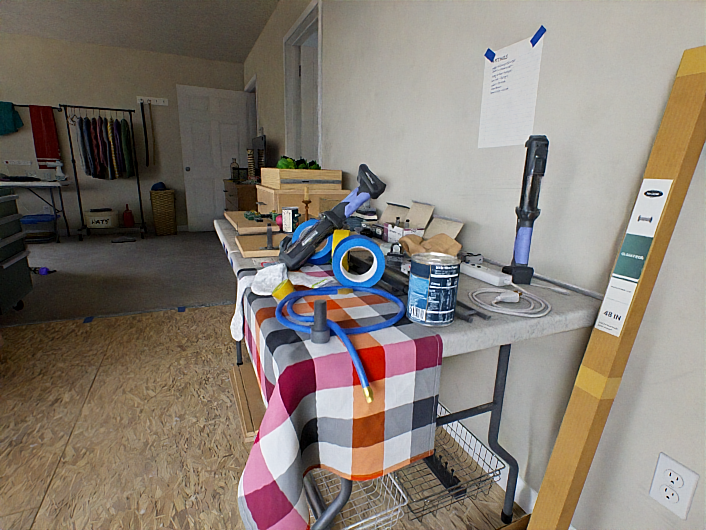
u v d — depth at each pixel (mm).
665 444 793
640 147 793
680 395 761
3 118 4469
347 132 2205
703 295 714
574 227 944
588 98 886
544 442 1079
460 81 1286
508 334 676
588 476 961
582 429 758
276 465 505
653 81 762
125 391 1692
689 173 674
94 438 1401
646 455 829
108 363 1922
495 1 1120
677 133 668
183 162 5346
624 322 711
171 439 1407
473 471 1293
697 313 725
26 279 2511
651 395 810
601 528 939
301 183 2045
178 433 1439
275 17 3562
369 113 1928
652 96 766
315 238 971
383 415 592
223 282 3287
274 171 2092
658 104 757
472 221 1284
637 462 848
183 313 2586
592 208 898
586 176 905
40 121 4635
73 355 1990
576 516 1001
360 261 978
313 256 995
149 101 5137
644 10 767
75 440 1388
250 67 5000
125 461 1298
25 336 2188
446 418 902
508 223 1139
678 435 770
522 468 1163
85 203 5148
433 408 640
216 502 1151
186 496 1168
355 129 2100
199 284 3215
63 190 5016
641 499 846
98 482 1210
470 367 1352
